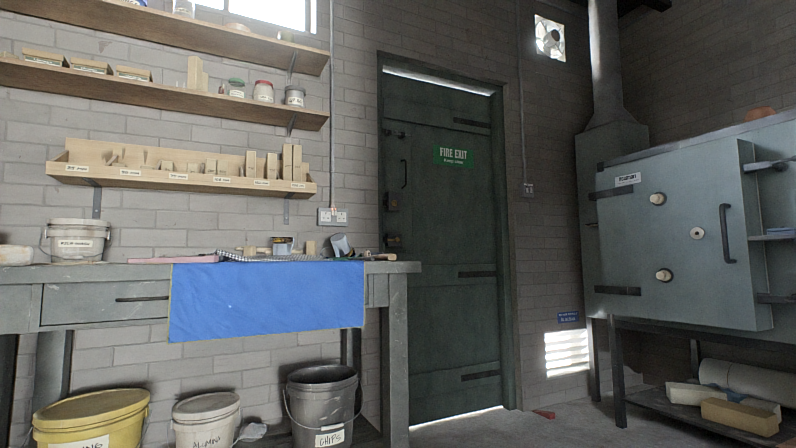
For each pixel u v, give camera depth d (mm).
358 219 1917
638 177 1843
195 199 1604
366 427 1567
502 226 2393
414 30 2175
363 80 2002
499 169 2426
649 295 1782
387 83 2197
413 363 2105
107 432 1081
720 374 2043
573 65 2759
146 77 1438
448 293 2248
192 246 1583
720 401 1783
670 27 2677
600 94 2505
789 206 1466
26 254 919
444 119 2328
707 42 2473
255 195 1695
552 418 2159
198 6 1680
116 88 1389
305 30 2013
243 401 1613
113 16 1422
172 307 989
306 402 1323
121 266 956
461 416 2211
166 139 1578
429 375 2120
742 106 2299
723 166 1539
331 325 1167
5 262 893
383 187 2051
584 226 2515
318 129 1826
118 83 1352
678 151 1816
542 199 2500
